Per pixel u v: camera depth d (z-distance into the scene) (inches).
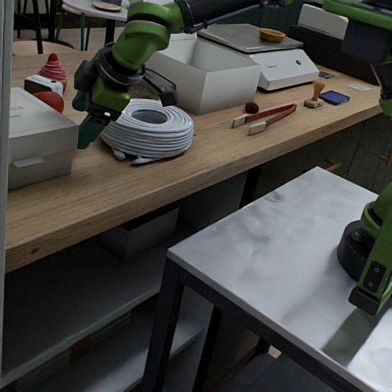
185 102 43.91
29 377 39.67
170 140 33.38
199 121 42.21
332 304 30.27
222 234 34.67
